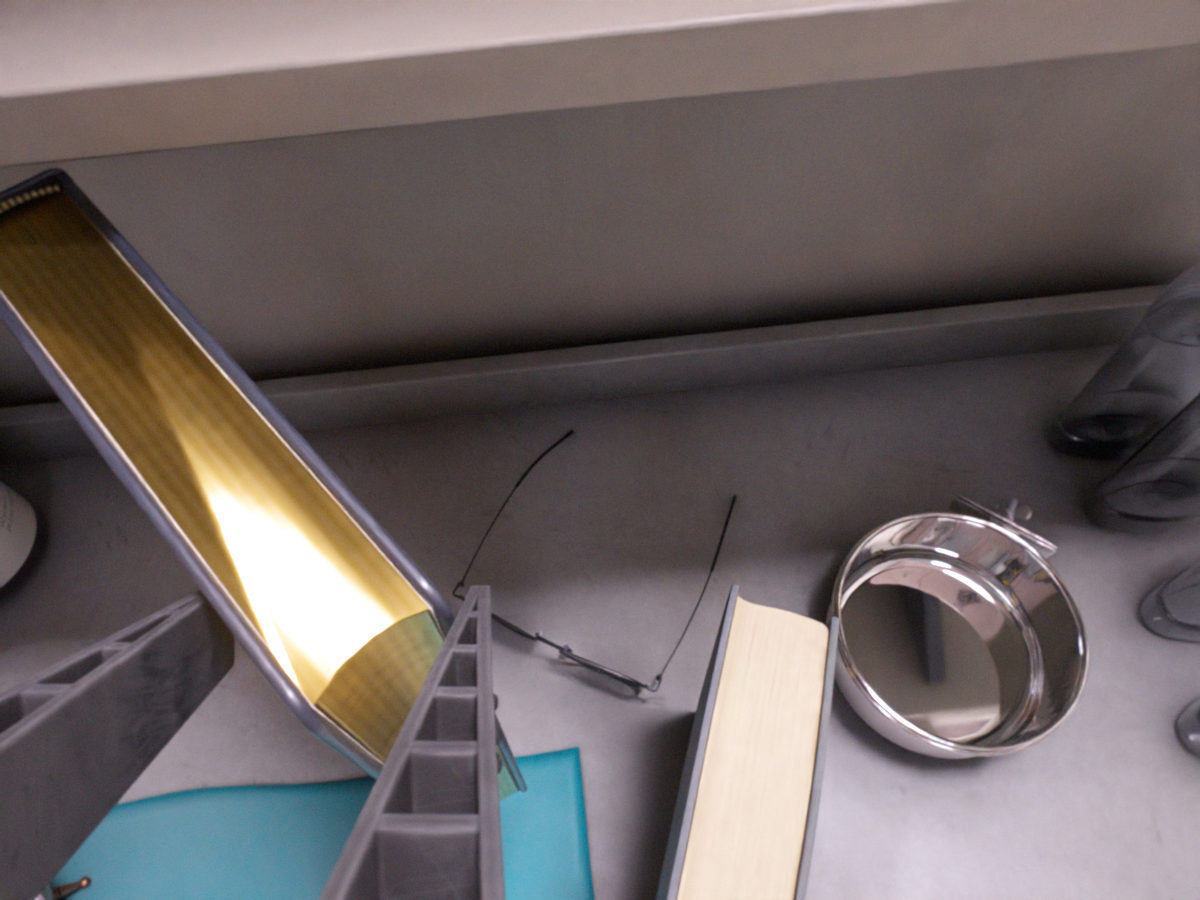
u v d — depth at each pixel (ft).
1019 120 1.541
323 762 1.613
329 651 0.473
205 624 0.514
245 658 1.725
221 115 0.547
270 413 0.548
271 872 1.513
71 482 1.961
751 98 1.438
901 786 1.547
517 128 1.443
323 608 0.486
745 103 1.446
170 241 1.588
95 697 0.402
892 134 1.539
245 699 1.682
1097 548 1.769
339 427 2.005
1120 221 1.816
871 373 2.023
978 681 1.635
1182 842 1.480
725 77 0.561
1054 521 1.805
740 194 1.632
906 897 1.455
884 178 1.634
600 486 1.896
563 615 1.743
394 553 0.496
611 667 1.683
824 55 0.554
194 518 0.516
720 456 1.923
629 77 0.554
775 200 1.655
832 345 1.912
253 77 0.526
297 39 0.532
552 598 1.764
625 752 1.598
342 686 0.484
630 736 1.613
